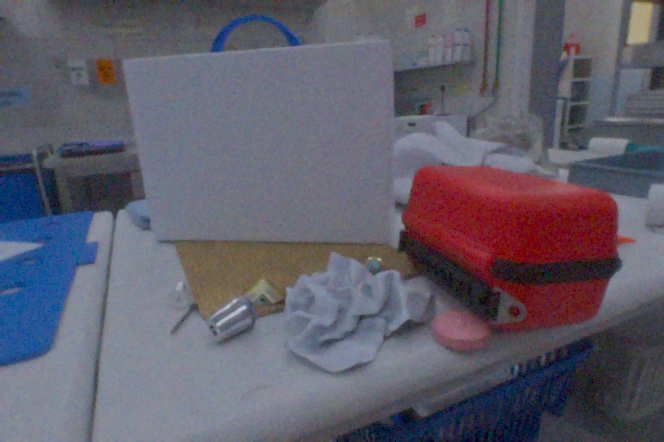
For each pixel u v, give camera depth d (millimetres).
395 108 5010
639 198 798
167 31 2285
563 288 347
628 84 6229
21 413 311
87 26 2132
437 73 4319
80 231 748
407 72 4770
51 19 2065
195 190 641
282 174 607
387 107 553
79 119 2207
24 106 2098
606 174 850
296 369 346
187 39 2335
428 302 405
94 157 1718
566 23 6651
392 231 612
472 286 365
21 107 2093
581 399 1186
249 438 291
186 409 307
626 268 501
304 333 367
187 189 643
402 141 808
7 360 371
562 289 347
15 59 2042
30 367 368
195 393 323
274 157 602
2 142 2093
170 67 595
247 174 618
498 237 342
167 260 607
